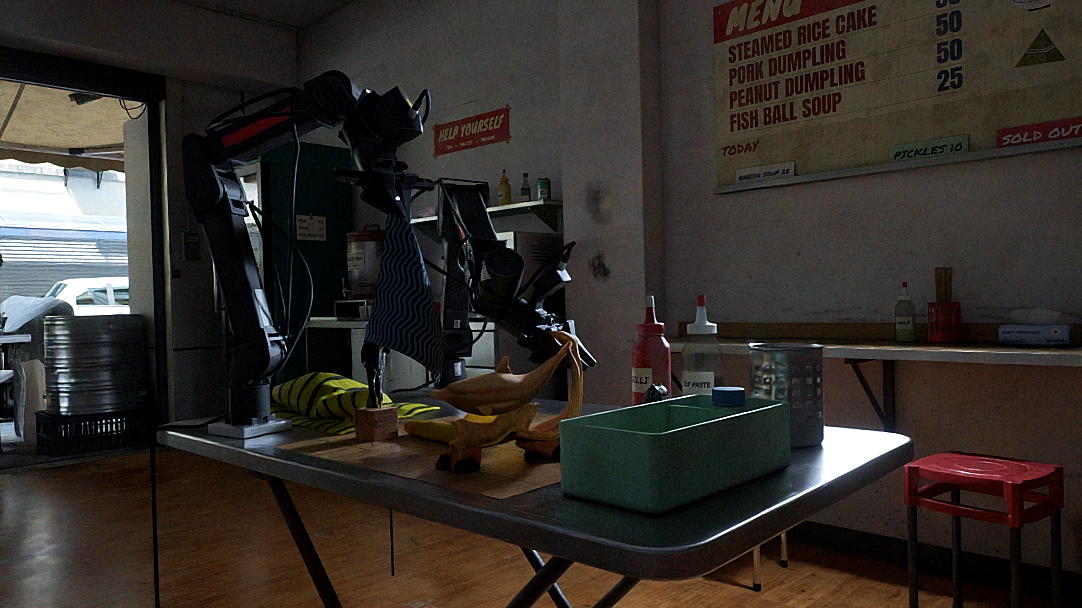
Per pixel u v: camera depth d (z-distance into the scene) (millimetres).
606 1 3245
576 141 3386
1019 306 2338
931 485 2133
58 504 3683
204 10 4943
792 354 955
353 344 3996
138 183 5465
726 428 757
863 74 2631
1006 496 1840
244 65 5132
